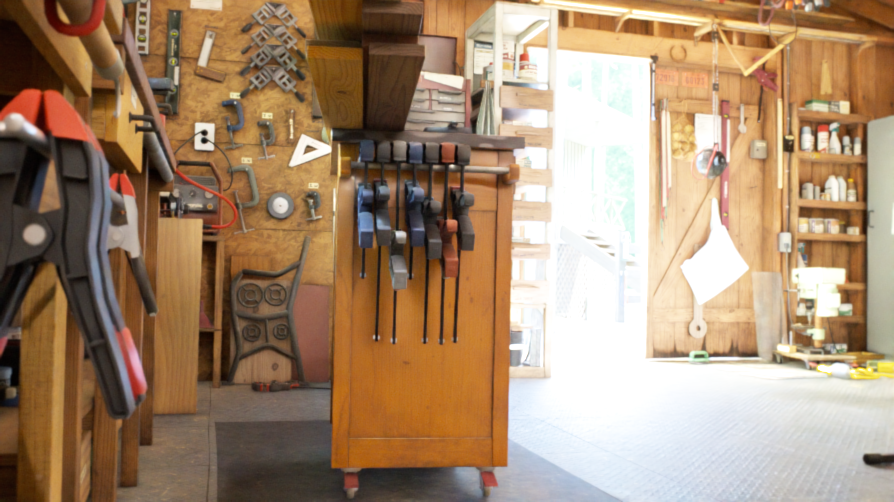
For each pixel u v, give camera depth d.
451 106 4.628
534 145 4.538
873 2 5.966
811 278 5.261
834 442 2.819
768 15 5.757
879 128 5.761
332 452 1.973
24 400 0.950
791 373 4.828
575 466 2.395
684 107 5.697
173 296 3.215
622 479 2.248
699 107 5.728
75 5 0.692
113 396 0.502
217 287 3.857
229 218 4.123
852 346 5.940
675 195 5.686
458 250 1.953
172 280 3.229
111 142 1.191
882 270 5.701
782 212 5.774
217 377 3.846
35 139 0.459
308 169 4.230
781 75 5.821
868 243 5.834
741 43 5.816
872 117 6.090
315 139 4.242
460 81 4.631
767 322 5.771
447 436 2.017
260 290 4.061
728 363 5.525
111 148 1.250
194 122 4.092
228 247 4.119
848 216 6.011
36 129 0.458
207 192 3.887
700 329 5.662
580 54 5.449
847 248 6.002
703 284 5.580
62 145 0.499
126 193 0.893
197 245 3.289
